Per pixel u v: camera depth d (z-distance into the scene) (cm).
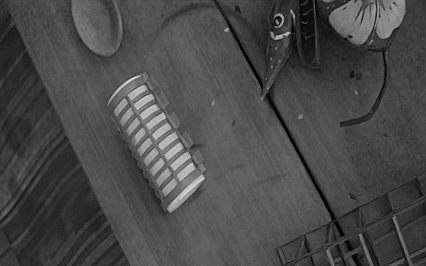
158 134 26.7
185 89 28.9
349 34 22.8
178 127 29.3
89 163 31.7
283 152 27.1
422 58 24.2
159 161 26.4
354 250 25.9
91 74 31.2
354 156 25.8
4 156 135.7
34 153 131.7
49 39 32.2
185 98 29.0
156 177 26.4
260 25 27.1
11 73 132.7
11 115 133.7
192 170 26.8
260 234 27.9
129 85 27.0
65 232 129.9
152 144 26.4
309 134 26.6
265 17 26.9
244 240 28.3
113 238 124.6
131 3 29.8
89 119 31.5
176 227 29.8
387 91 25.0
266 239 27.8
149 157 26.6
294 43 26.5
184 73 28.9
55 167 129.5
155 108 27.4
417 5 24.1
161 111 27.4
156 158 26.3
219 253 28.9
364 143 25.6
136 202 30.7
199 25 28.3
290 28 24.4
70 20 31.5
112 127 30.9
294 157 27.0
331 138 26.2
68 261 130.3
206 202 29.0
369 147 25.5
